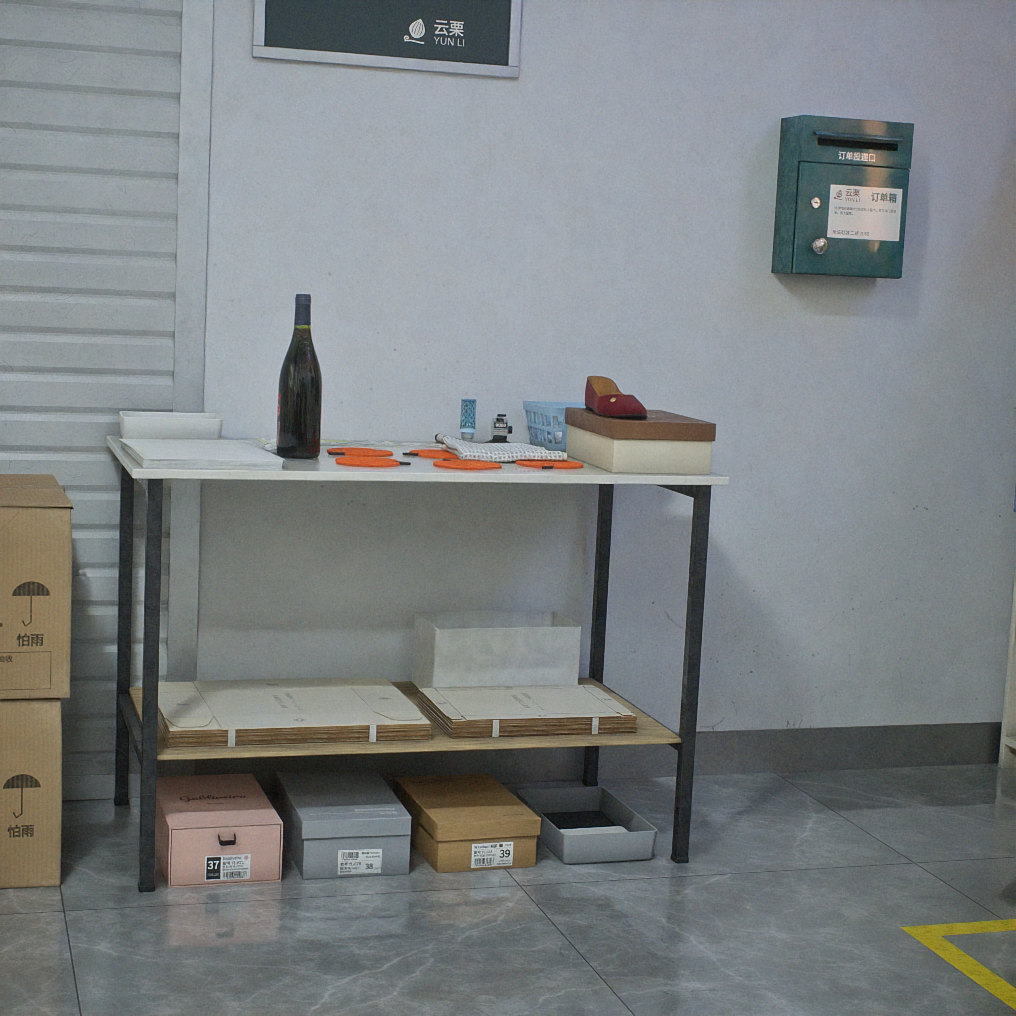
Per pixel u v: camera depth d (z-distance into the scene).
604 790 3.658
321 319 3.625
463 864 3.287
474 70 3.630
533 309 3.751
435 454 3.407
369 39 3.568
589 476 3.214
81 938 2.880
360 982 2.757
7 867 3.081
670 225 3.812
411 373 3.694
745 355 3.903
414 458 3.357
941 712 4.172
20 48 3.387
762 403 3.931
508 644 3.596
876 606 4.083
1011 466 4.134
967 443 4.092
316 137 3.571
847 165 3.791
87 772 3.611
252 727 3.173
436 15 3.599
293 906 3.070
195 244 3.525
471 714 3.341
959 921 3.149
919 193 3.969
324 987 2.731
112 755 3.623
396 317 3.669
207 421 3.416
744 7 3.791
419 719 3.288
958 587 4.138
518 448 3.421
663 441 3.285
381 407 3.686
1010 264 4.060
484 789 3.488
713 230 3.842
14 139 3.402
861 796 3.901
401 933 2.969
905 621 4.110
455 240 3.682
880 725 4.130
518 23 3.642
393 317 3.667
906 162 3.829
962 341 4.052
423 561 3.758
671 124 3.781
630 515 3.878
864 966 2.918
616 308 3.803
